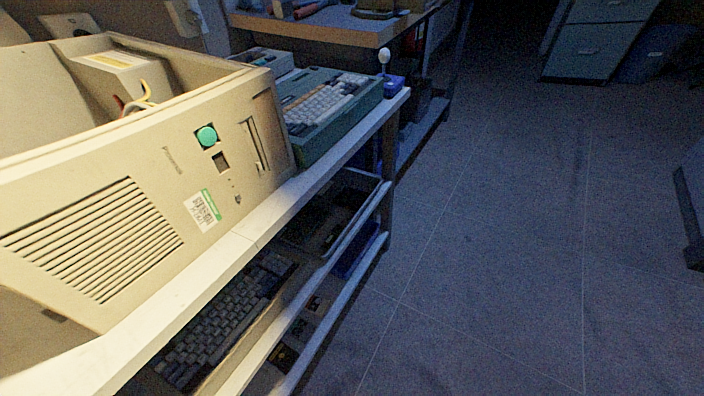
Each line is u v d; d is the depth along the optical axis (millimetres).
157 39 895
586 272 1228
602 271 1230
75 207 294
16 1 689
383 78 747
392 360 1008
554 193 1569
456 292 1179
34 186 268
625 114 2080
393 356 1017
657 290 1171
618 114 2087
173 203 371
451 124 2145
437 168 1775
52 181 275
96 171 297
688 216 1385
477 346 1032
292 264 724
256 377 856
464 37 1788
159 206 358
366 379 971
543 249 1315
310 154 568
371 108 743
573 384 954
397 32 916
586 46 2258
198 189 395
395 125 887
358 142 655
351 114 660
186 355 578
